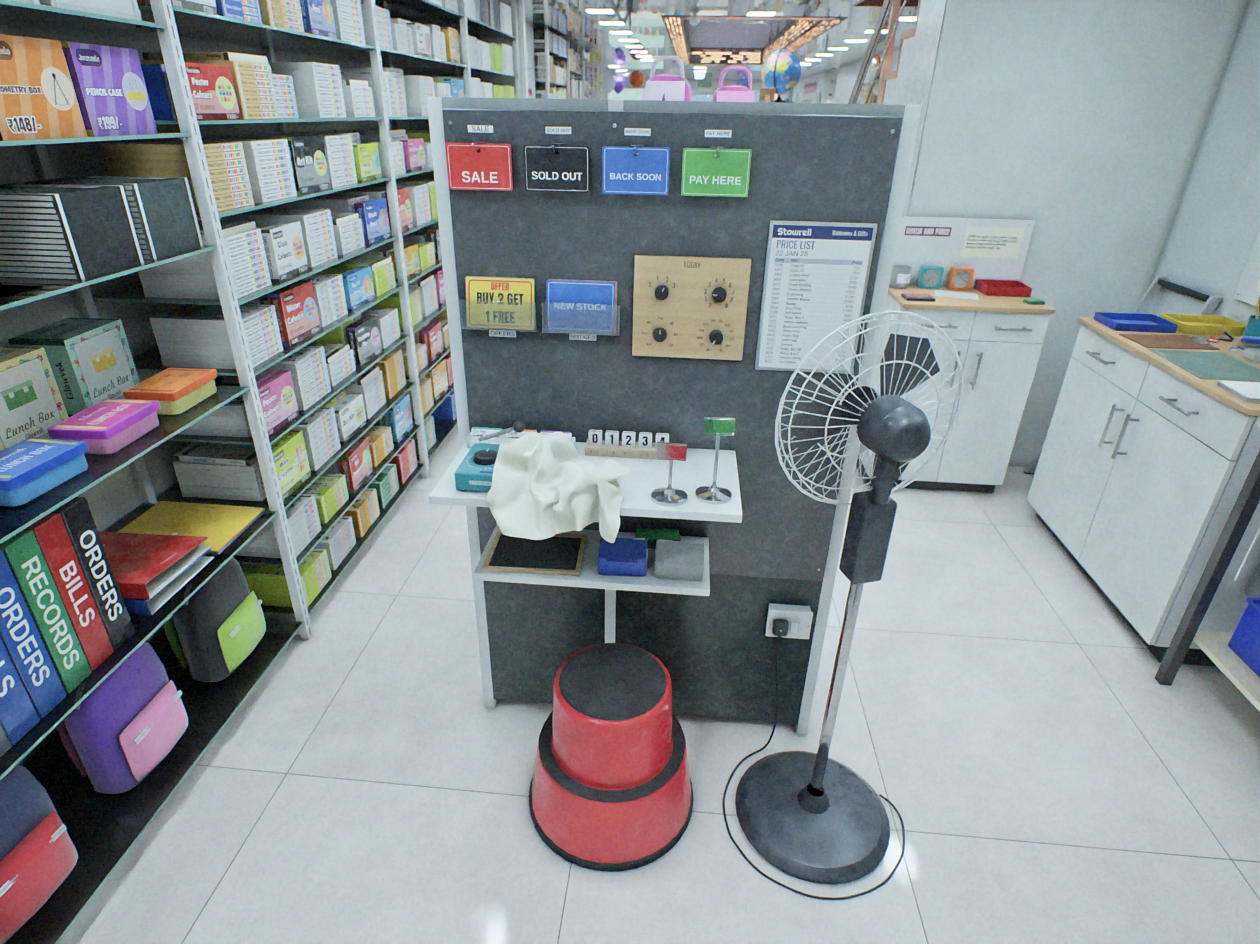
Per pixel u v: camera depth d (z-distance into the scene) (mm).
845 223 1418
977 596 2683
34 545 1389
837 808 1799
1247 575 2190
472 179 1427
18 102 1326
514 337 1595
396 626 2476
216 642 2063
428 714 2119
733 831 1790
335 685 2219
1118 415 2570
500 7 4355
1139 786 1927
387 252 3080
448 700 2171
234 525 2070
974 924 1591
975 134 3049
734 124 1363
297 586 2311
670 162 1403
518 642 2019
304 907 1602
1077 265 3244
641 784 1665
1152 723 2130
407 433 3248
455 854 1723
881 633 2483
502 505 1419
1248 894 1660
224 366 2049
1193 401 2196
